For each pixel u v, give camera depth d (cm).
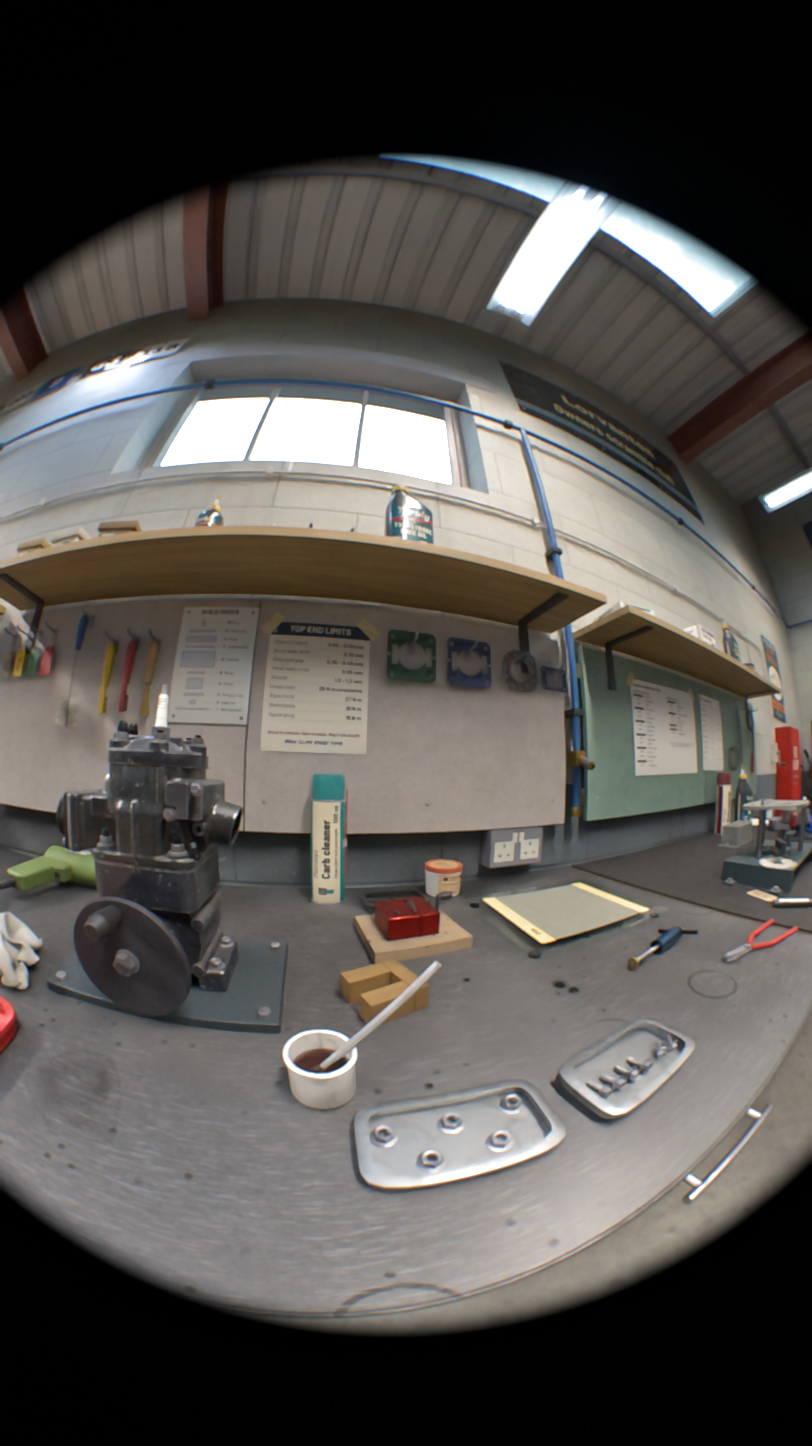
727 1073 9.3
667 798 90.0
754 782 112.1
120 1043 15.7
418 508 62.9
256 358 74.3
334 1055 17.5
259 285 64.4
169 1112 11.0
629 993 25.4
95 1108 8.1
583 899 52.4
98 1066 12.0
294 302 79.8
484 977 34.0
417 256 52.7
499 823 74.5
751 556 158.5
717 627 116.3
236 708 63.2
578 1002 26.2
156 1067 14.8
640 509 108.9
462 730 73.9
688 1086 10.4
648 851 84.8
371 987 30.4
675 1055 14.0
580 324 81.9
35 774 50.8
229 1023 22.2
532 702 78.8
